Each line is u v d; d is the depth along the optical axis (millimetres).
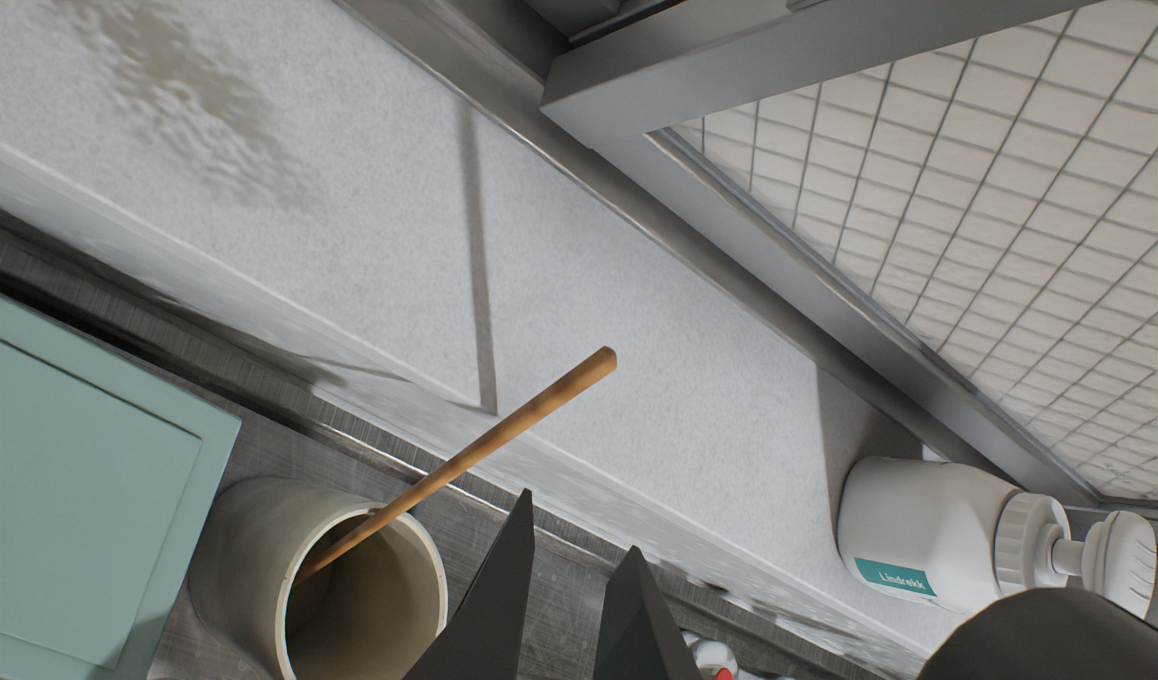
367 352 374
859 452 530
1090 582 436
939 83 303
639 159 402
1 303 381
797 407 501
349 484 586
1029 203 343
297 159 348
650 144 387
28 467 385
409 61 374
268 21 342
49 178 309
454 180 385
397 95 371
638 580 183
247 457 550
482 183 392
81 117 307
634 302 438
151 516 412
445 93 383
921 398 530
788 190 397
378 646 498
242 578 459
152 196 319
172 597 418
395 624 496
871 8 270
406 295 373
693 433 459
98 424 400
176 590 419
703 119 372
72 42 306
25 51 298
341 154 358
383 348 367
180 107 325
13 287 480
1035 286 394
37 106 300
